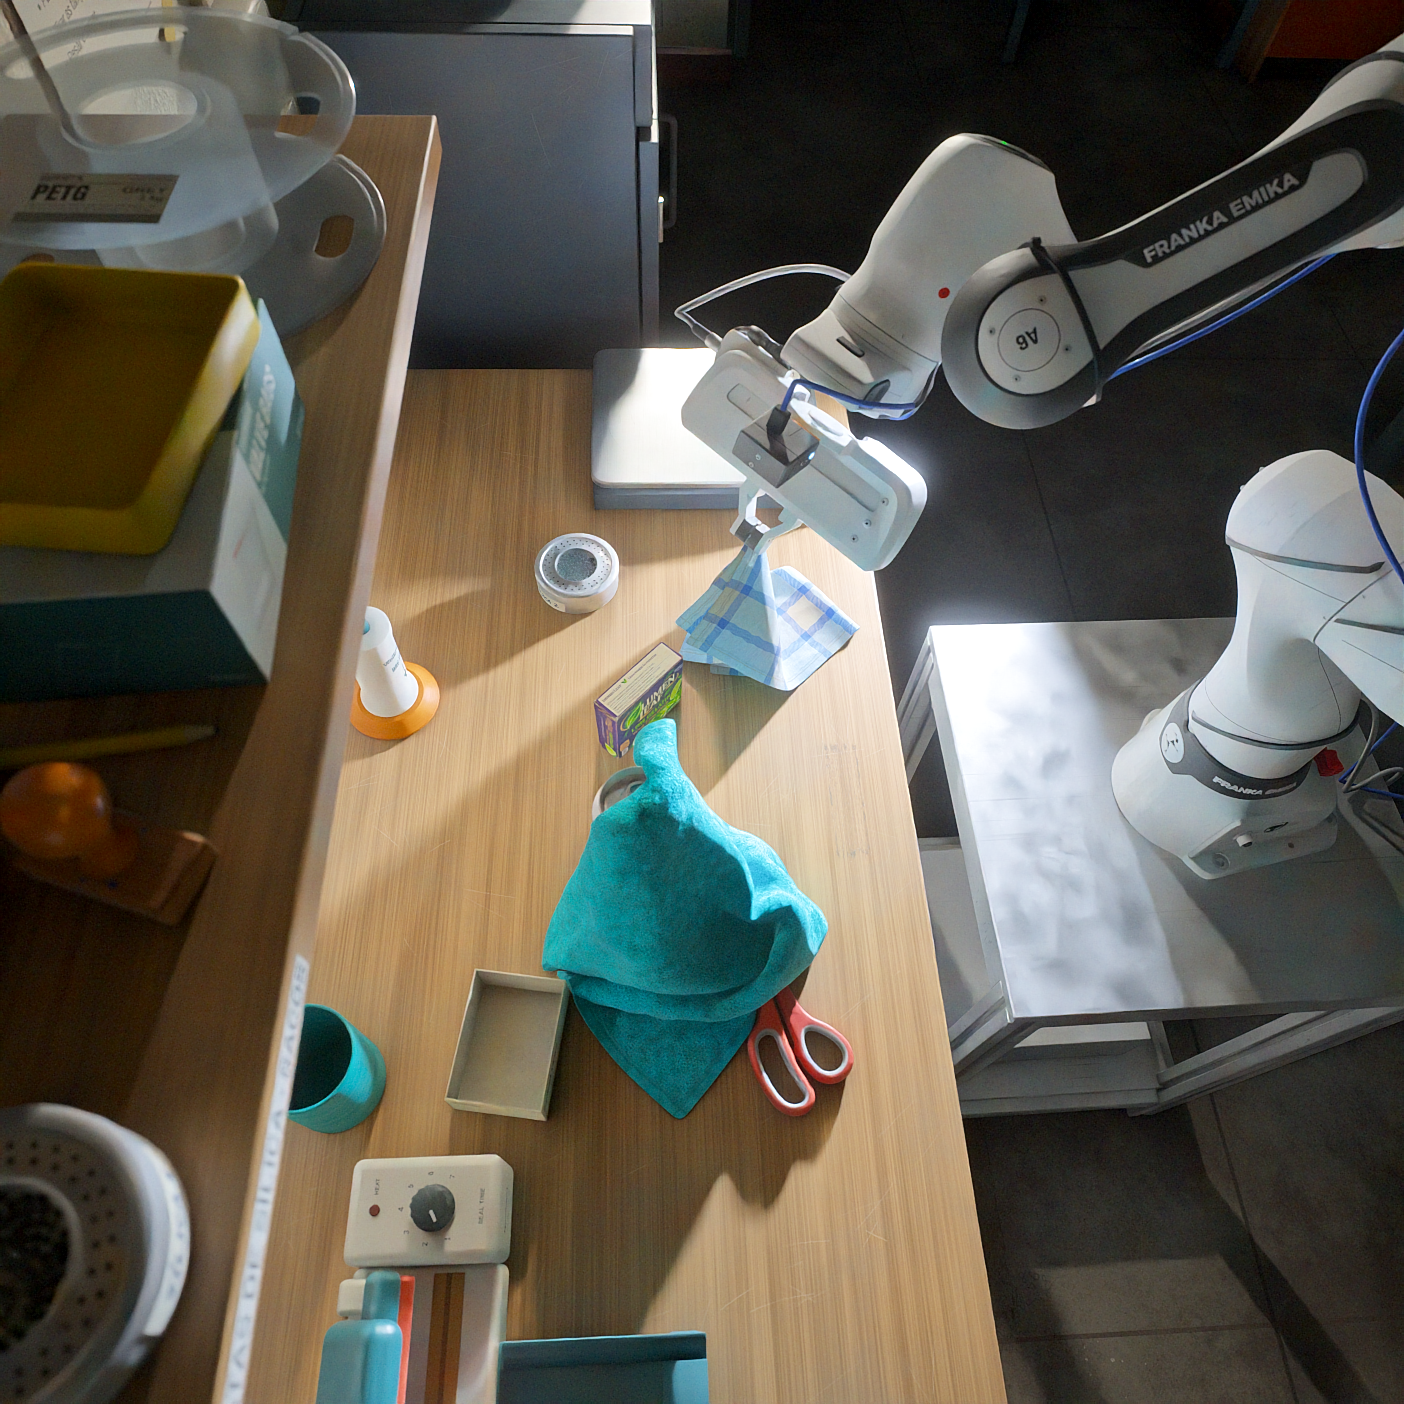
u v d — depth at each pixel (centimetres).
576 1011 78.3
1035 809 100.2
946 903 146.9
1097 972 91.9
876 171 285.7
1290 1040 114.0
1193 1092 136.3
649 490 102.0
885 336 66.7
